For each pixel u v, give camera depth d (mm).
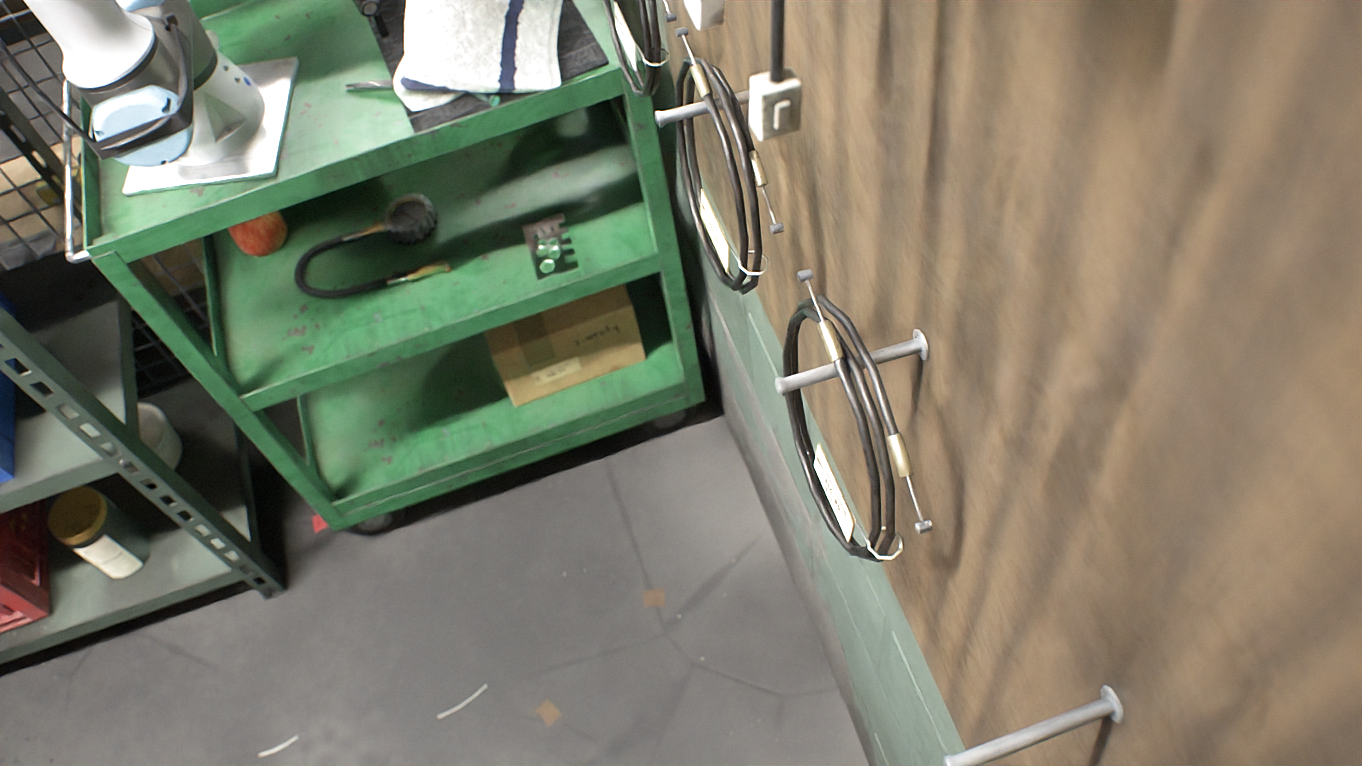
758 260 730
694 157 840
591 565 1797
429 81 1173
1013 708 675
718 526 1809
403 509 1833
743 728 1639
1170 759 460
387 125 1225
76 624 1703
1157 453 385
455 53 1164
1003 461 547
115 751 1715
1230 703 390
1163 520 397
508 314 1455
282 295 1530
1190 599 396
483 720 1685
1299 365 289
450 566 1821
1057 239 407
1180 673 424
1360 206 247
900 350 607
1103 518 450
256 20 1345
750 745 1625
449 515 1869
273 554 1865
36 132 1425
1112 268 373
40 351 1246
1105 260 376
